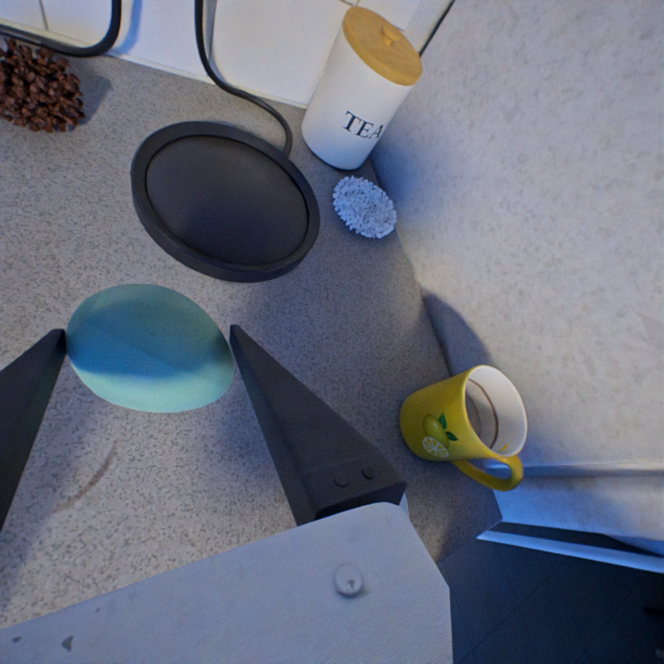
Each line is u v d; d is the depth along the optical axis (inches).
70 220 11.05
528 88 12.75
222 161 14.10
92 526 8.56
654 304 10.30
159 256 11.99
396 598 2.53
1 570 7.62
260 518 10.38
